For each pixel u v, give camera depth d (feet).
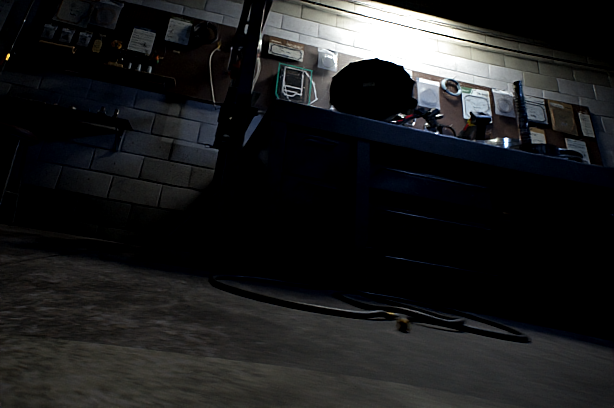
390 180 5.011
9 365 0.849
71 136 7.803
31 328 1.125
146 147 8.031
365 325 2.178
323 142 5.020
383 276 4.525
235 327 1.571
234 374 1.004
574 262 5.944
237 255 5.780
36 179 7.369
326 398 0.951
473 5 11.585
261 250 4.259
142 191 7.686
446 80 10.107
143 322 1.399
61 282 1.942
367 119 5.144
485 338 2.588
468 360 1.758
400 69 5.777
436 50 10.648
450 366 1.565
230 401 0.834
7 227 6.027
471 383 1.379
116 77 8.363
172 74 8.656
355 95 6.017
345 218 4.697
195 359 1.072
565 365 2.226
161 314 1.584
